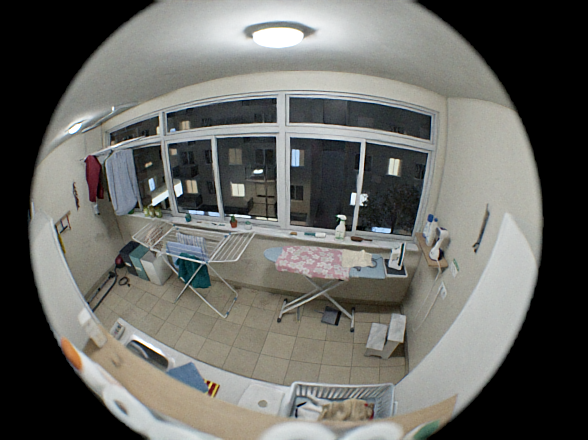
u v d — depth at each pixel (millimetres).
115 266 3087
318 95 1836
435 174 1799
